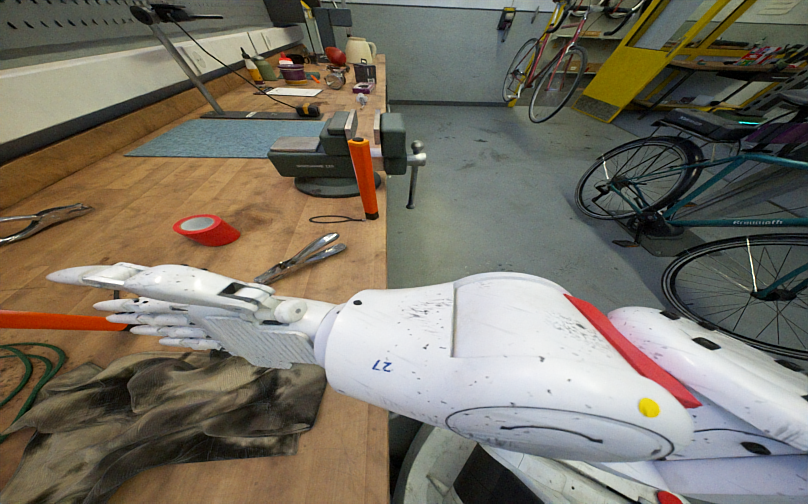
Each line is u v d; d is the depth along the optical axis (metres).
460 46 2.914
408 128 2.883
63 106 0.440
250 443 0.190
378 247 0.355
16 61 0.420
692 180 1.062
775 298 0.828
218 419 0.187
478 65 3.124
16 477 0.172
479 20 2.679
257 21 1.188
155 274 0.090
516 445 0.079
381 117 0.365
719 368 0.077
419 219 1.626
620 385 0.060
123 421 0.192
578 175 2.157
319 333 0.113
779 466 0.082
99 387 0.211
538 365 0.065
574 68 5.464
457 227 1.578
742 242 0.912
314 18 1.521
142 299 0.155
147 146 0.566
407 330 0.095
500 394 0.063
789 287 1.303
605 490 0.483
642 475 0.098
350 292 0.297
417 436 0.629
